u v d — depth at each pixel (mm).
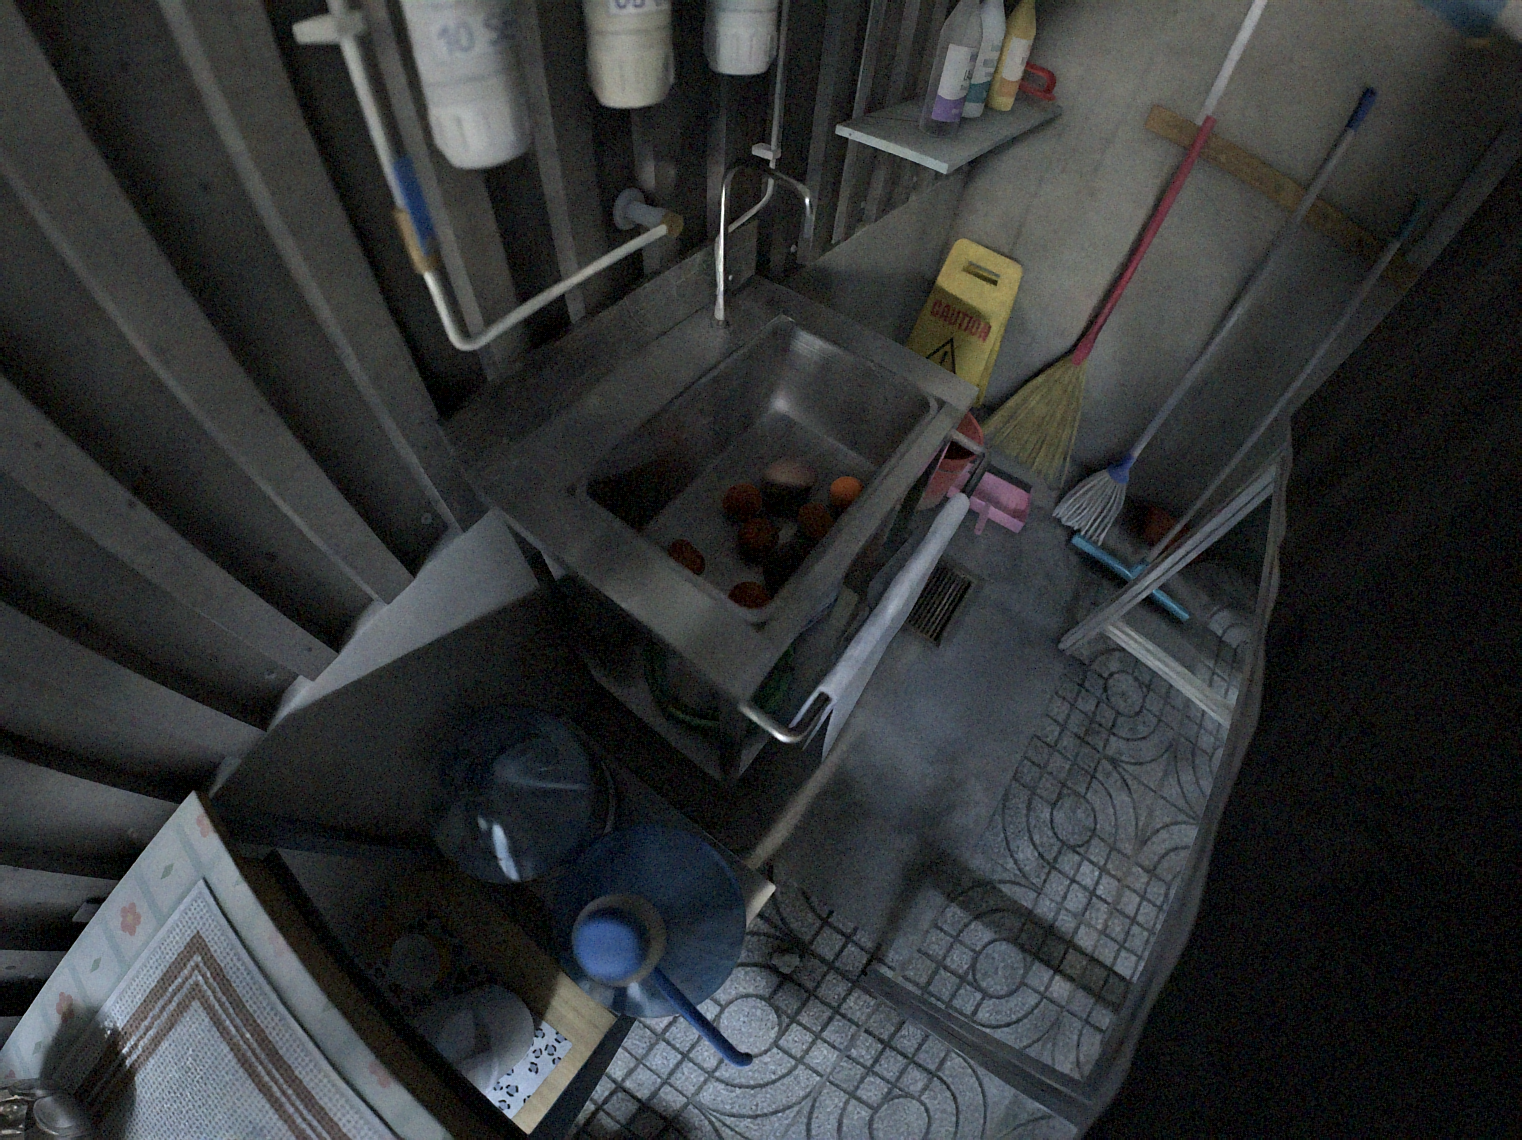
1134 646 1221
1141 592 1108
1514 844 147
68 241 172
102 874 356
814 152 761
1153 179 1025
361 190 330
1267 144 799
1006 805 1236
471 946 860
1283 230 852
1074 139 1074
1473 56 394
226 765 481
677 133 524
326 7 220
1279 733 404
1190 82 815
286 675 521
